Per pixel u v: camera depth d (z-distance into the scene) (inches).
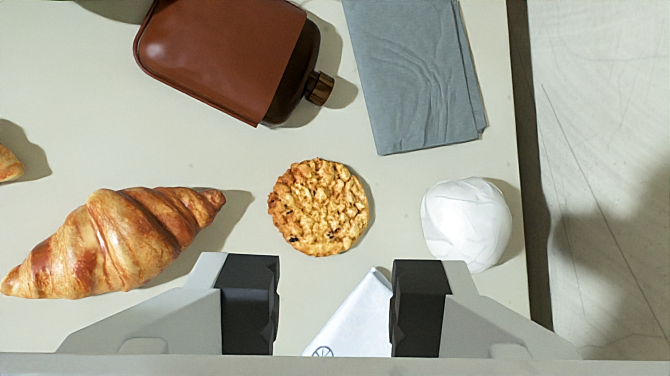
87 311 14.86
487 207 18.52
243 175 17.15
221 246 16.64
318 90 17.49
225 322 4.07
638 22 21.75
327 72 18.81
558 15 25.28
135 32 16.09
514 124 22.48
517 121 27.68
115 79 15.72
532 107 26.77
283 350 17.22
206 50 15.64
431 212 18.54
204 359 2.69
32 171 14.58
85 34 15.47
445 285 4.28
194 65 15.59
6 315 14.03
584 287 24.22
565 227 25.10
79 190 15.04
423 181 20.18
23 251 14.32
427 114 20.11
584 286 24.22
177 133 16.36
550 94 25.77
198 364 2.64
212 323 3.96
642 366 2.92
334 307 18.13
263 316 4.09
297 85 17.12
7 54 14.57
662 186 20.98
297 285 17.62
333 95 18.83
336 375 2.62
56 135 14.91
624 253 22.46
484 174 21.51
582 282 24.32
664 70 20.84
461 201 18.27
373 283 18.07
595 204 23.66
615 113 22.73
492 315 3.87
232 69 15.96
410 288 4.20
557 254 25.54
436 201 18.50
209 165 16.70
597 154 23.53
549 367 2.84
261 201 17.34
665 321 20.95
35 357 2.61
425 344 4.28
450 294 4.16
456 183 18.92
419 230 19.91
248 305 4.04
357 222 18.37
